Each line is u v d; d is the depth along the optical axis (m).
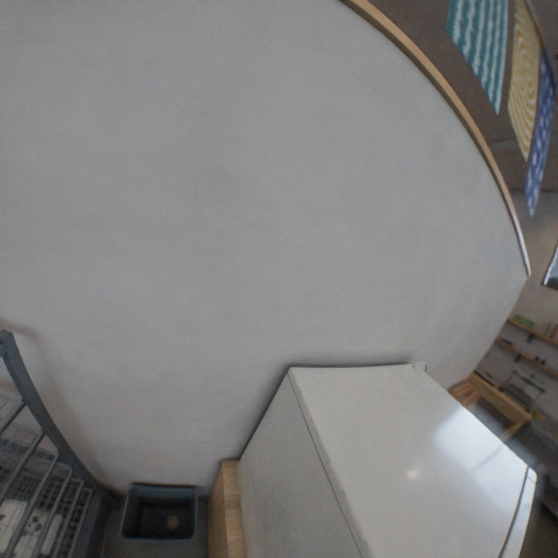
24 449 0.218
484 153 0.314
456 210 0.360
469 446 0.212
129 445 0.376
